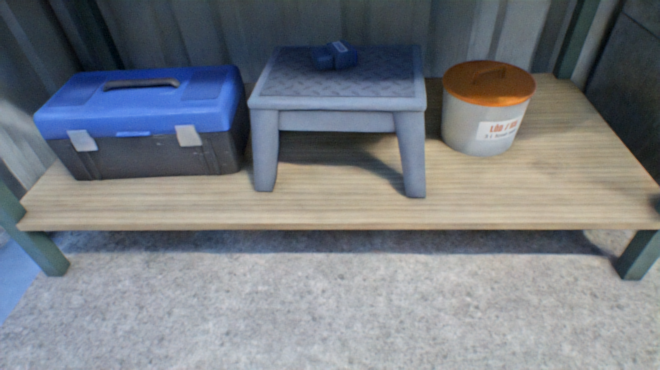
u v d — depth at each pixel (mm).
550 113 1038
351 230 1034
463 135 904
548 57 1242
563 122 1006
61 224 845
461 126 892
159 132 844
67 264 992
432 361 779
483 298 871
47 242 931
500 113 837
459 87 872
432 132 1008
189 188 904
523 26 1167
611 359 765
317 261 968
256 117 769
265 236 1036
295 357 799
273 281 934
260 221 817
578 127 988
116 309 904
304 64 839
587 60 1227
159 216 844
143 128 837
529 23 1160
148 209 861
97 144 865
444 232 1012
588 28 1062
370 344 810
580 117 1018
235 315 875
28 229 860
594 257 934
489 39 1212
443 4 1135
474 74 864
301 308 878
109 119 824
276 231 1047
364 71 801
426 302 872
